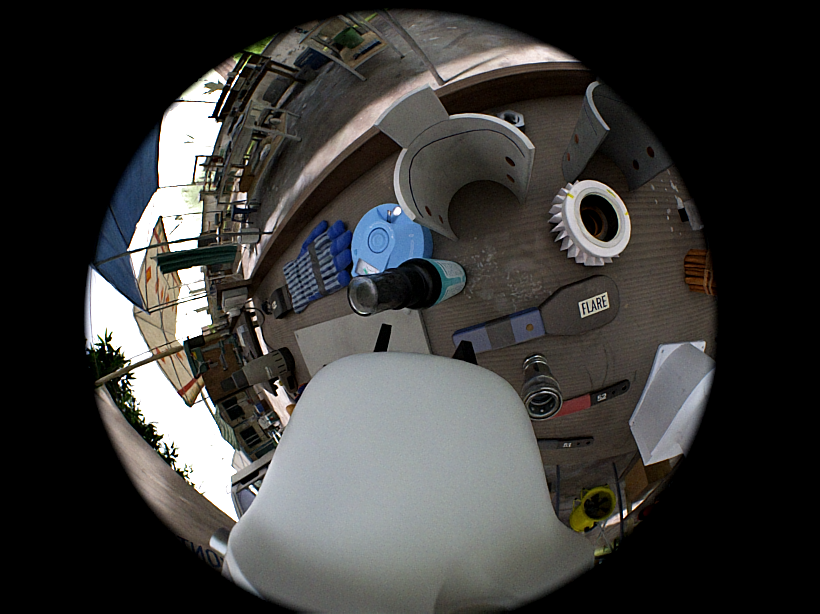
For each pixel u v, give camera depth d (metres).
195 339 0.971
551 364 0.164
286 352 0.502
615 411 0.114
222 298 0.400
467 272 0.193
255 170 1.466
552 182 0.112
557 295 0.134
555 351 0.159
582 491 0.650
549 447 0.167
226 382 0.338
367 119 0.868
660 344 0.069
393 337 0.261
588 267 0.119
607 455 0.115
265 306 0.509
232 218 1.964
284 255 0.393
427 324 0.237
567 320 0.133
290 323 0.457
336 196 0.258
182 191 2.553
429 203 0.141
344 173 0.204
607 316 0.107
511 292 0.173
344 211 0.257
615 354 0.114
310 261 0.311
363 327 0.288
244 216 2.249
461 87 0.077
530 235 0.145
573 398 0.148
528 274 0.158
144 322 1.736
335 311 0.329
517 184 0.113
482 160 0.111
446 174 0.134
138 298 0.986
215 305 6.705
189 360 0.878
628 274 0.091
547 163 0.106
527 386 0.128
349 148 0.165
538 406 0.125
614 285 0.097
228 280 5.026
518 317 0.157
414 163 0.102
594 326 0.117
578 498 0.666
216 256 1.997
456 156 0.110
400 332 0.252
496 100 0.088
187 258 1.460
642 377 0.089
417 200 0.121
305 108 1.113
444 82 0.492
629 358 0.102
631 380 0.100
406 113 0.060
